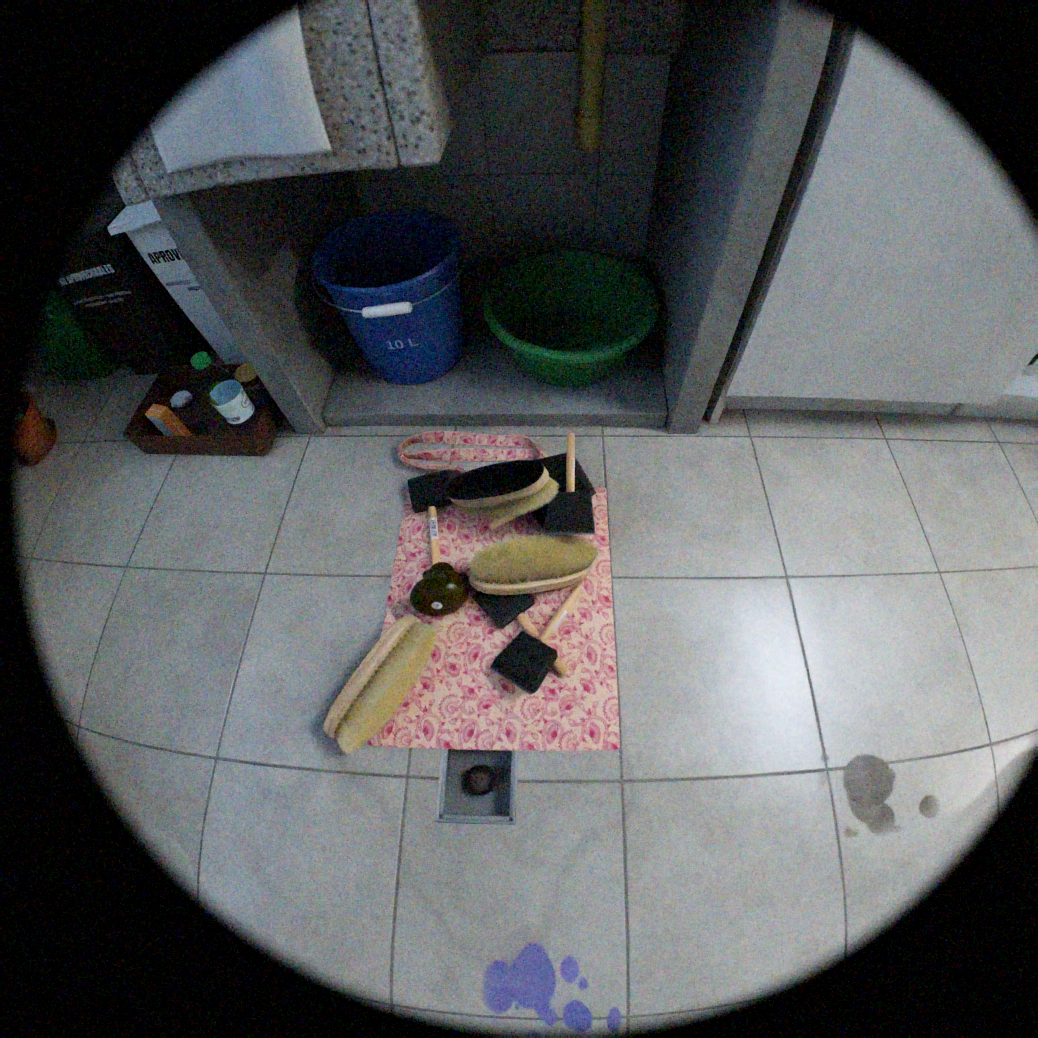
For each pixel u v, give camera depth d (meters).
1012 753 0.619
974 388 0.832
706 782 0.630
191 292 0.869
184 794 0.604
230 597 0.770
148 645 0.720
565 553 0.741
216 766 0.629
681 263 0.829
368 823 0.601
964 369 0.793
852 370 0.809
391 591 0.776
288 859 0.570
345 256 0.892
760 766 0.639
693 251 0.751
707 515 0.855
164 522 0.846
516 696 0.683
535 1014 0.478
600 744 0.656
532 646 0.686
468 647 0.721
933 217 0.562
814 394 0.864
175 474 0.905
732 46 0.519
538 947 0.525
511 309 1.020
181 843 0.565
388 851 0.583
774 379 0.834
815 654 0.722
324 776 0.631
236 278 0.655
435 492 0.842
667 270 0.939
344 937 0.522
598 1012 0.479
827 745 0.650
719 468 0.910
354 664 0.716
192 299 0.884
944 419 0.982
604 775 0.637
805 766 0.636
